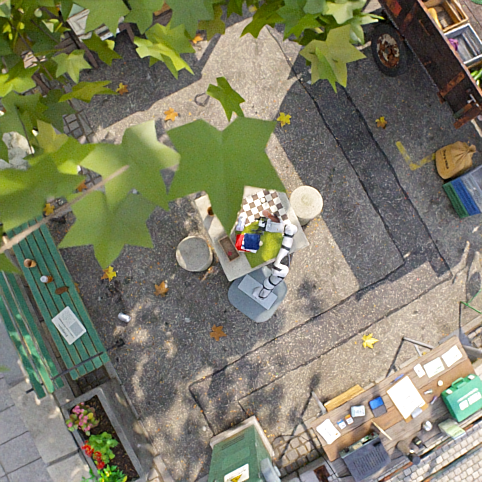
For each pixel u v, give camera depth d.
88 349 3.062
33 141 1.289
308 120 3.764
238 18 3.892
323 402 3.457
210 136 0.584
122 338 3.514
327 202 3.670
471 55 2.980
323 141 3.740
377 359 3.504
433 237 3.638
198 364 3.491
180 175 0.589
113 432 2.960
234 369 3.488
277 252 2.866
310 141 3.739
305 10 1.230
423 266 3.605
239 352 3.506
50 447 2.921
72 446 2.924
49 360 2.931
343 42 1.253
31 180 0.489
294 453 3.403
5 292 2.873
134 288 3.567
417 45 2.929
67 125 3.756
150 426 3.423
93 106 3.771
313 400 3.459
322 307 3.557
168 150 0.677
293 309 3.553
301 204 3.219
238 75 3.815
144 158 0.658
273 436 3.420
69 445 2.924
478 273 3.600
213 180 0.588
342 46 1.262
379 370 3.492
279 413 3.444
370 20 1.280
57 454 2.915
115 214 0.668
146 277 3.579
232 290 3.273
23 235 0.432
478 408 2.627
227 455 2.919
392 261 3.609
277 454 3.403
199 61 3.831
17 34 1.242
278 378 3.480
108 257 0.726
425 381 2.747
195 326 3.531
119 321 3.531
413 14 2.780
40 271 3.147
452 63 2.685
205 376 3.479
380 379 3.483
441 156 3.565
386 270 3.599
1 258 0.497
